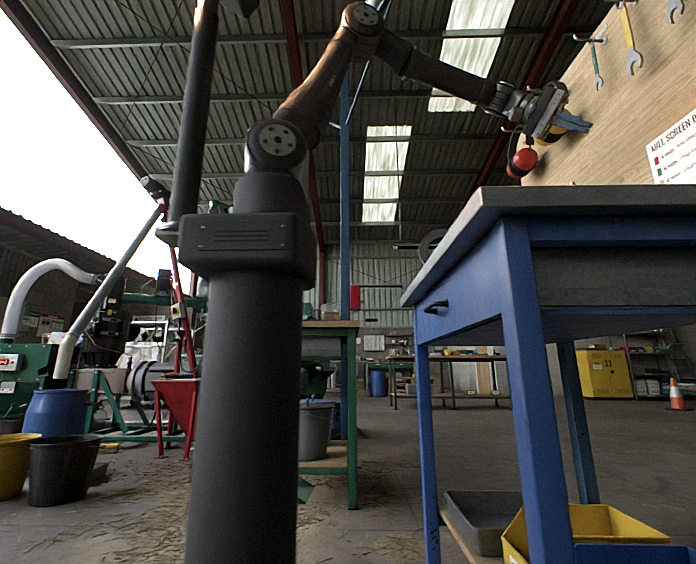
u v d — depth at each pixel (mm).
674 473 2184
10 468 1725
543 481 450
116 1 6404
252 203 632
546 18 6605
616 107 922
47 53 6903
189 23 6714
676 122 754
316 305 13149
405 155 9726
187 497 1737
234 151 9678
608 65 949
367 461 2423
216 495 508
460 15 6596
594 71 1003
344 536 1340
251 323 568
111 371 3064
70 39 6989
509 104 910
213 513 503
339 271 13450
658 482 2005
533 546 452
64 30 6837
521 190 518
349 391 1718
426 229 13082
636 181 860
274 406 553
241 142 9173
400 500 1704
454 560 1173
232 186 10930
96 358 3148
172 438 2811
